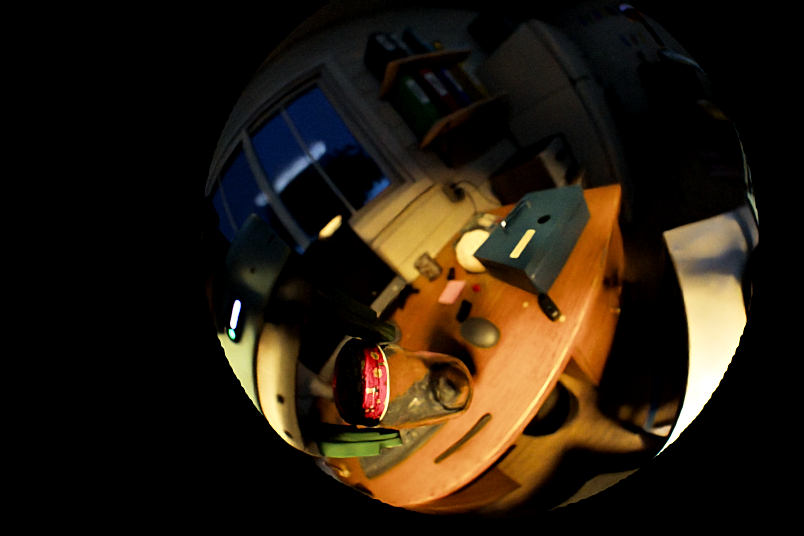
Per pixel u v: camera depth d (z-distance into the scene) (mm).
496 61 819
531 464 401
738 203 337
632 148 1796
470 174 1063
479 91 818
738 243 105
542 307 288
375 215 758
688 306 170
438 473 127
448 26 924
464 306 415
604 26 1180
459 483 107
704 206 657
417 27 773
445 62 763
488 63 854
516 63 773
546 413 604
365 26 544
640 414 329
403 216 836
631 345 607
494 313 369
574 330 237
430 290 628
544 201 413
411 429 209
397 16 654
